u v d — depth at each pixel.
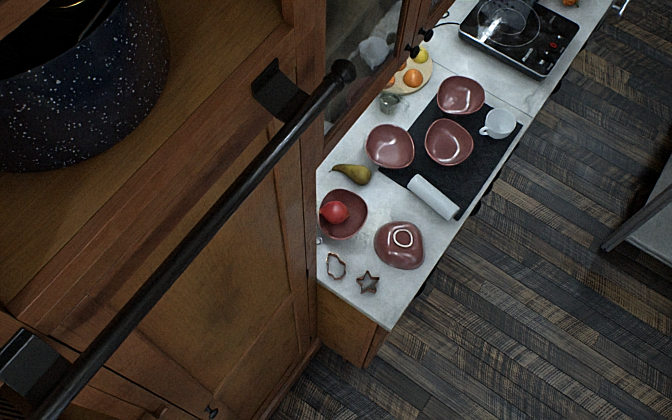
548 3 2.279
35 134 0.587
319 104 0.766
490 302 2.735
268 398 2.310
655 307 2.749
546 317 2.714
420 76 2.065
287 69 0.805
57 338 0.684
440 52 2.166
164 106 0.701
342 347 2.369
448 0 1.524
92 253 0.646
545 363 2.628
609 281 2.794
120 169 0.665
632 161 3.064
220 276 1.068
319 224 1.822
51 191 0.652
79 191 0.653
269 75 0.760
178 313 0.992
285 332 1.894
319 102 0.765
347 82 0.795
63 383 0.613
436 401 2.548
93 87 0.579
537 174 3.016
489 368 2.612
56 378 0.624
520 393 2.572
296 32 0.767
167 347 1.038
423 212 1.902
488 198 2.952
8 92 0.524
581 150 3.082
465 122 2.041
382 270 1.818
